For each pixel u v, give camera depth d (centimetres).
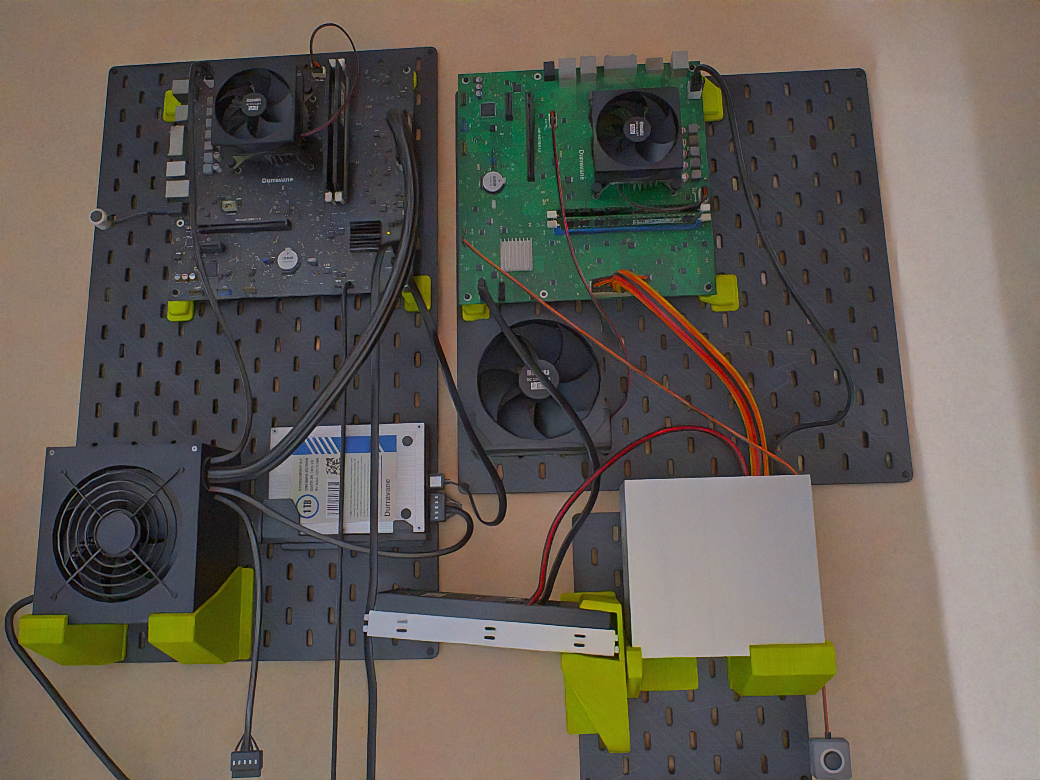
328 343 81.7
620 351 79.7
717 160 82.9
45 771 76.6
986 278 80.1
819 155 82.4
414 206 71.6
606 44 87.7
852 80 83.7
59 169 88.9
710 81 84.7
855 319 78.9
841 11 86.8
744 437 72.4
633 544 67.0
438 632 66.9
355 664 76.7
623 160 76.2
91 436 81.4
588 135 81.9
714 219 81.7
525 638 66.4
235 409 81.0
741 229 81.3
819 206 81.3
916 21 86.0
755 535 66.5
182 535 70.5
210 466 72.3
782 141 82.9
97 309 84.0
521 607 66.9
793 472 71.3
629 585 66.4
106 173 87.0
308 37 90.2
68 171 88.8
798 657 64.0
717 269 80.7
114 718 77.1
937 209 81.8
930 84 84.5
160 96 88.4
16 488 82.2
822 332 66.6
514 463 78.2
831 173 81.9
